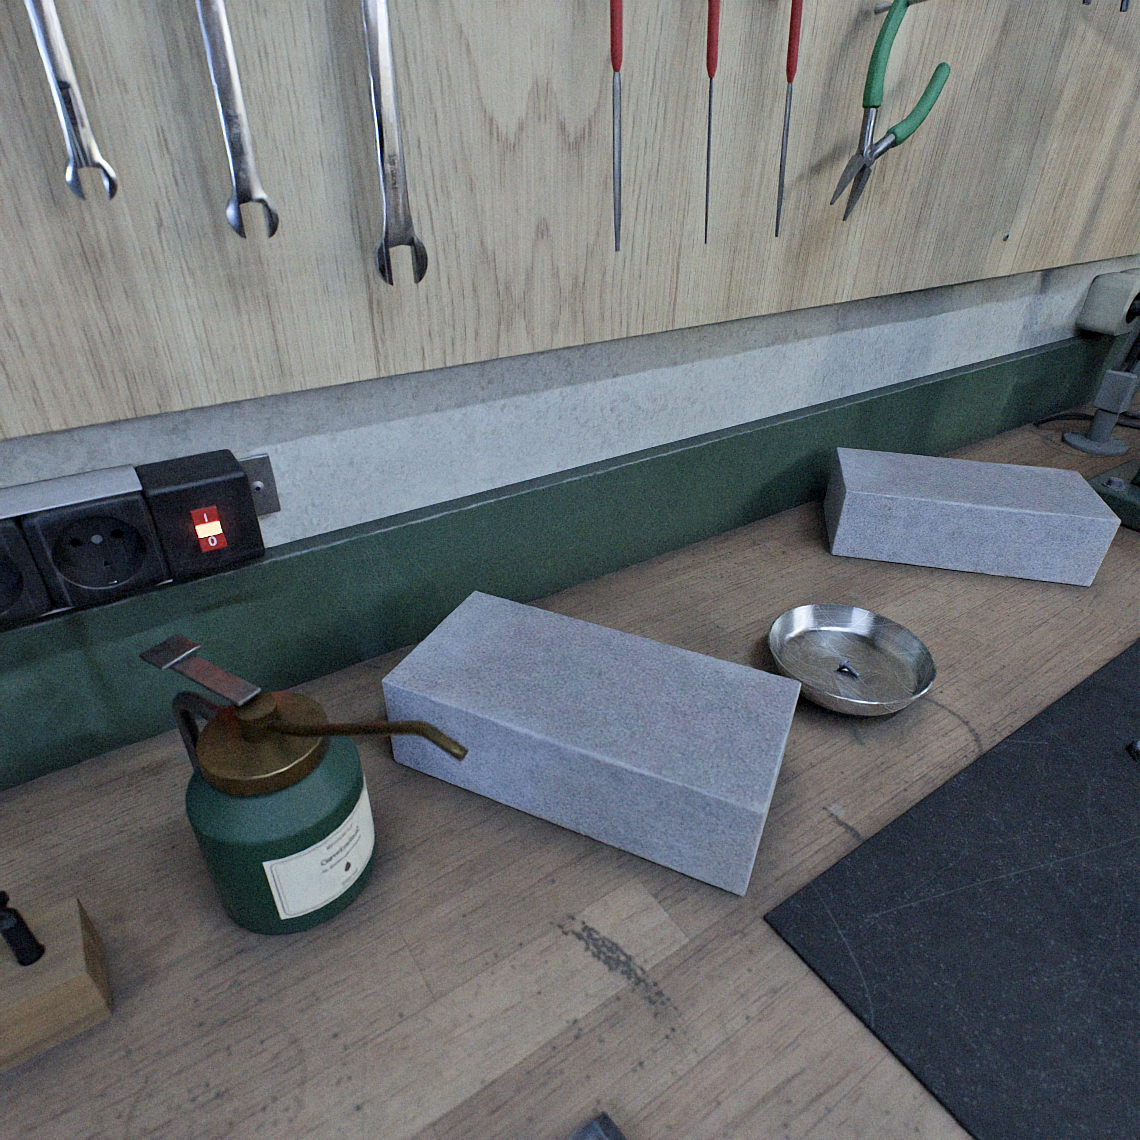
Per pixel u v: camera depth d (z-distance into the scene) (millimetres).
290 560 452
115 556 388
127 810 407
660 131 457
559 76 406
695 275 525
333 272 386
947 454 868
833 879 375
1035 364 895
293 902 335
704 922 357
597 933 351
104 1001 309
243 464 424
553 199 437
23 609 359
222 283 359
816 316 653
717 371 614
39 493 360
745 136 495
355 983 329
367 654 519
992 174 668
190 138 326
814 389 699
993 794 425
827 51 501
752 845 347
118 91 306
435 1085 295
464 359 452
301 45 334
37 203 307
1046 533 607
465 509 509
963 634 562
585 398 547
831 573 634
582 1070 300
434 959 339
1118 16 666
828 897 366
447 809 412
